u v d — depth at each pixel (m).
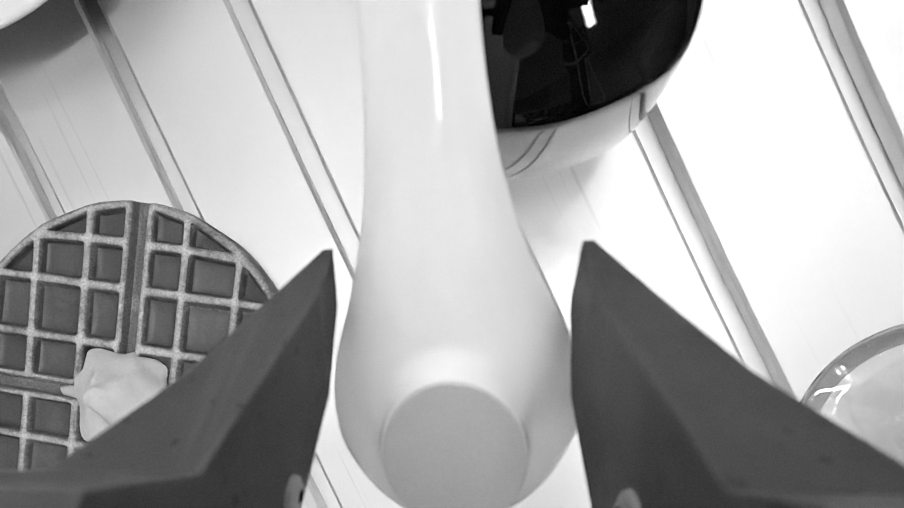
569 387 0.124
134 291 0.366
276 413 0.099
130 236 0.358
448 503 0.132
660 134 0.319
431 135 0.100
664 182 0.326
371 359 0.117
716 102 0.309
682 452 0.078
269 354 0.096
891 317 0.303
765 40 0.303
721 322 0.317
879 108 0.300
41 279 0.370
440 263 0.105
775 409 0.078
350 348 0.122
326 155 0.347
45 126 0.378
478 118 0.099
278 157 0.352
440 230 0.104
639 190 0.318
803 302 0.309
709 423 0.077
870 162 0.300
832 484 0.069
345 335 0.123
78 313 0.373
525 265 0.110
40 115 0.378
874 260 0.303
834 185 0.303
